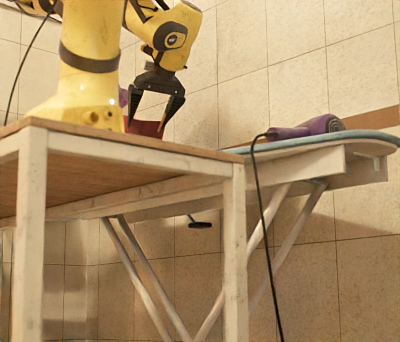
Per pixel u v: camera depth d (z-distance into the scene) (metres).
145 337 2.179
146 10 1.804
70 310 2.387
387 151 1.408
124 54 2.459
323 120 1.487
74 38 1.255
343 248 1.682
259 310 1.851
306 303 1.742
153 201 1.736
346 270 1.668
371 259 1.622
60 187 1.469
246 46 2.015
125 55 2.454
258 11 1.998
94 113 1.189
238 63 2.031
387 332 1.567
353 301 1.643
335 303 1.679
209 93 2.106
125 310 2.269
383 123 1.644
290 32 1.897
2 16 2.381
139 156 1.108
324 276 1.712
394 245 1.583
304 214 1.544
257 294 1.613
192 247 2.074
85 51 1.248
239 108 2.004
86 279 2.451
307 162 1.395
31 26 2.455
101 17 1.255
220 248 1.988
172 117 2.220
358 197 1.670
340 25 1.775
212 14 2.142
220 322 1.950
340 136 1.333
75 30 1.255
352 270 1.656
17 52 2.400
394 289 1.568
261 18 1.985
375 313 1.596
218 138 2.052
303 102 1.832
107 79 1.256
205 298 2.006
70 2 1.253
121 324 2.275
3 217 1.905
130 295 2.260
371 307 1.605
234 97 2.025
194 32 1.863
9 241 2.270
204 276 2.021
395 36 1.652
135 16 1.811
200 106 2.128
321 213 1.744
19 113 2.369
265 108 1.929
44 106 1.177
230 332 1.199
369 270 1.622
